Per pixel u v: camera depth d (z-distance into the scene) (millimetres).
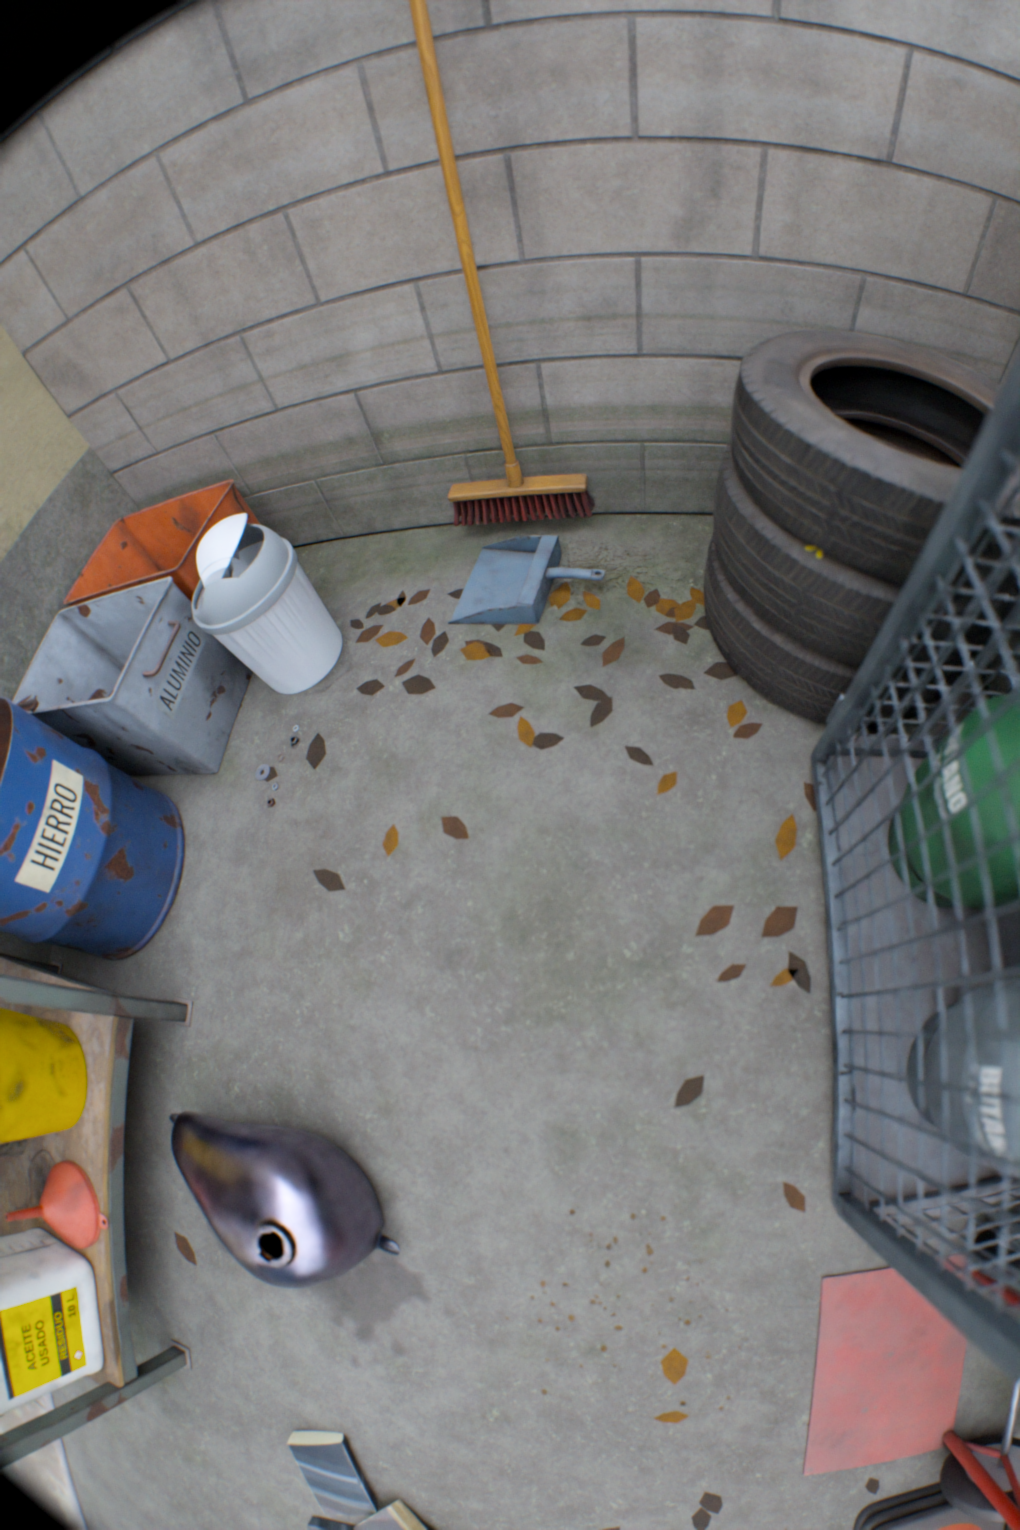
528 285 683
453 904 851
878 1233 466
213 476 966
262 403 823
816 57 300
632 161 484
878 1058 701
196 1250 601
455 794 926
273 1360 530
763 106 385
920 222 513
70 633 827
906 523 539
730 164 480
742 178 500
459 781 935
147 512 902
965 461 716
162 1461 372
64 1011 596
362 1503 396
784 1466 465
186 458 899
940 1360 517
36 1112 439
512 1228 656
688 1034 766
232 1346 530
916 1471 428
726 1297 605
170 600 778
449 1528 405
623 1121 719
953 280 592
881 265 601
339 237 547
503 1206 669
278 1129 621
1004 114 301
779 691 916
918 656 727
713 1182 679
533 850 883
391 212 526
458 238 555
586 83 365
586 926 834
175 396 745
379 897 858
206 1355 513
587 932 830
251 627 819
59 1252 404
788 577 707
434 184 494
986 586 370
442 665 1035
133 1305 531
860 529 578
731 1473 466
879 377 763
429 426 948
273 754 974
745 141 443
